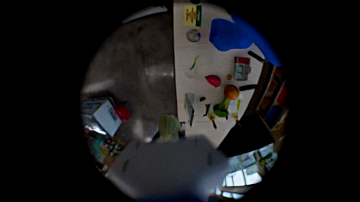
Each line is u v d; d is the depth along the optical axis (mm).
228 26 227
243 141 1373
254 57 358
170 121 247
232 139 1460
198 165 67
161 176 52
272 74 1057
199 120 775
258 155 1636
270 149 1162
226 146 1347
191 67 473
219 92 579
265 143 1187
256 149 1144
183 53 418
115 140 2869
